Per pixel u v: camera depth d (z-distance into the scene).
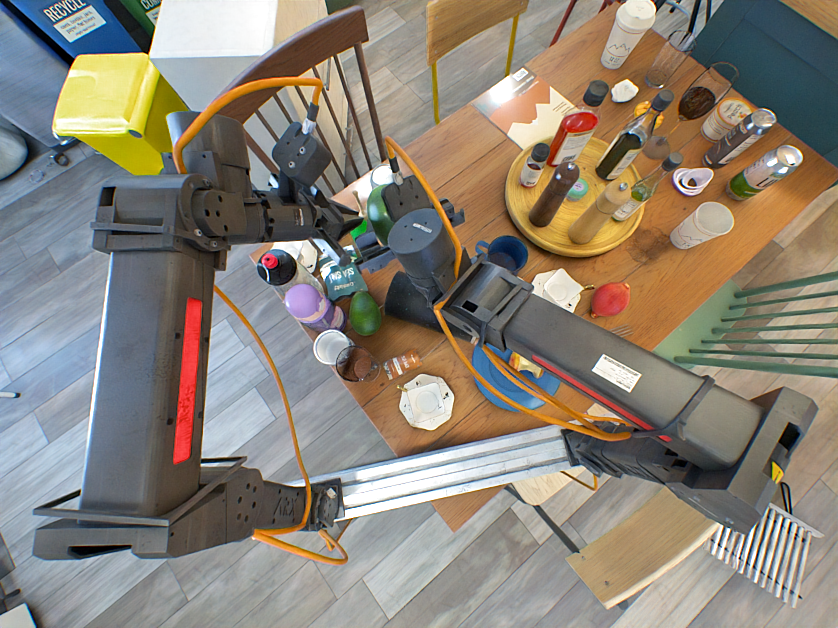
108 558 1.283
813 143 0.886
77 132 1.295
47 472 1.361
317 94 0.297
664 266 0.755
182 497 0.231
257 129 1.140
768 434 0.209
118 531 0.199
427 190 0.298
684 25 1.888
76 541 0.198
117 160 1.489
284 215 0.350
